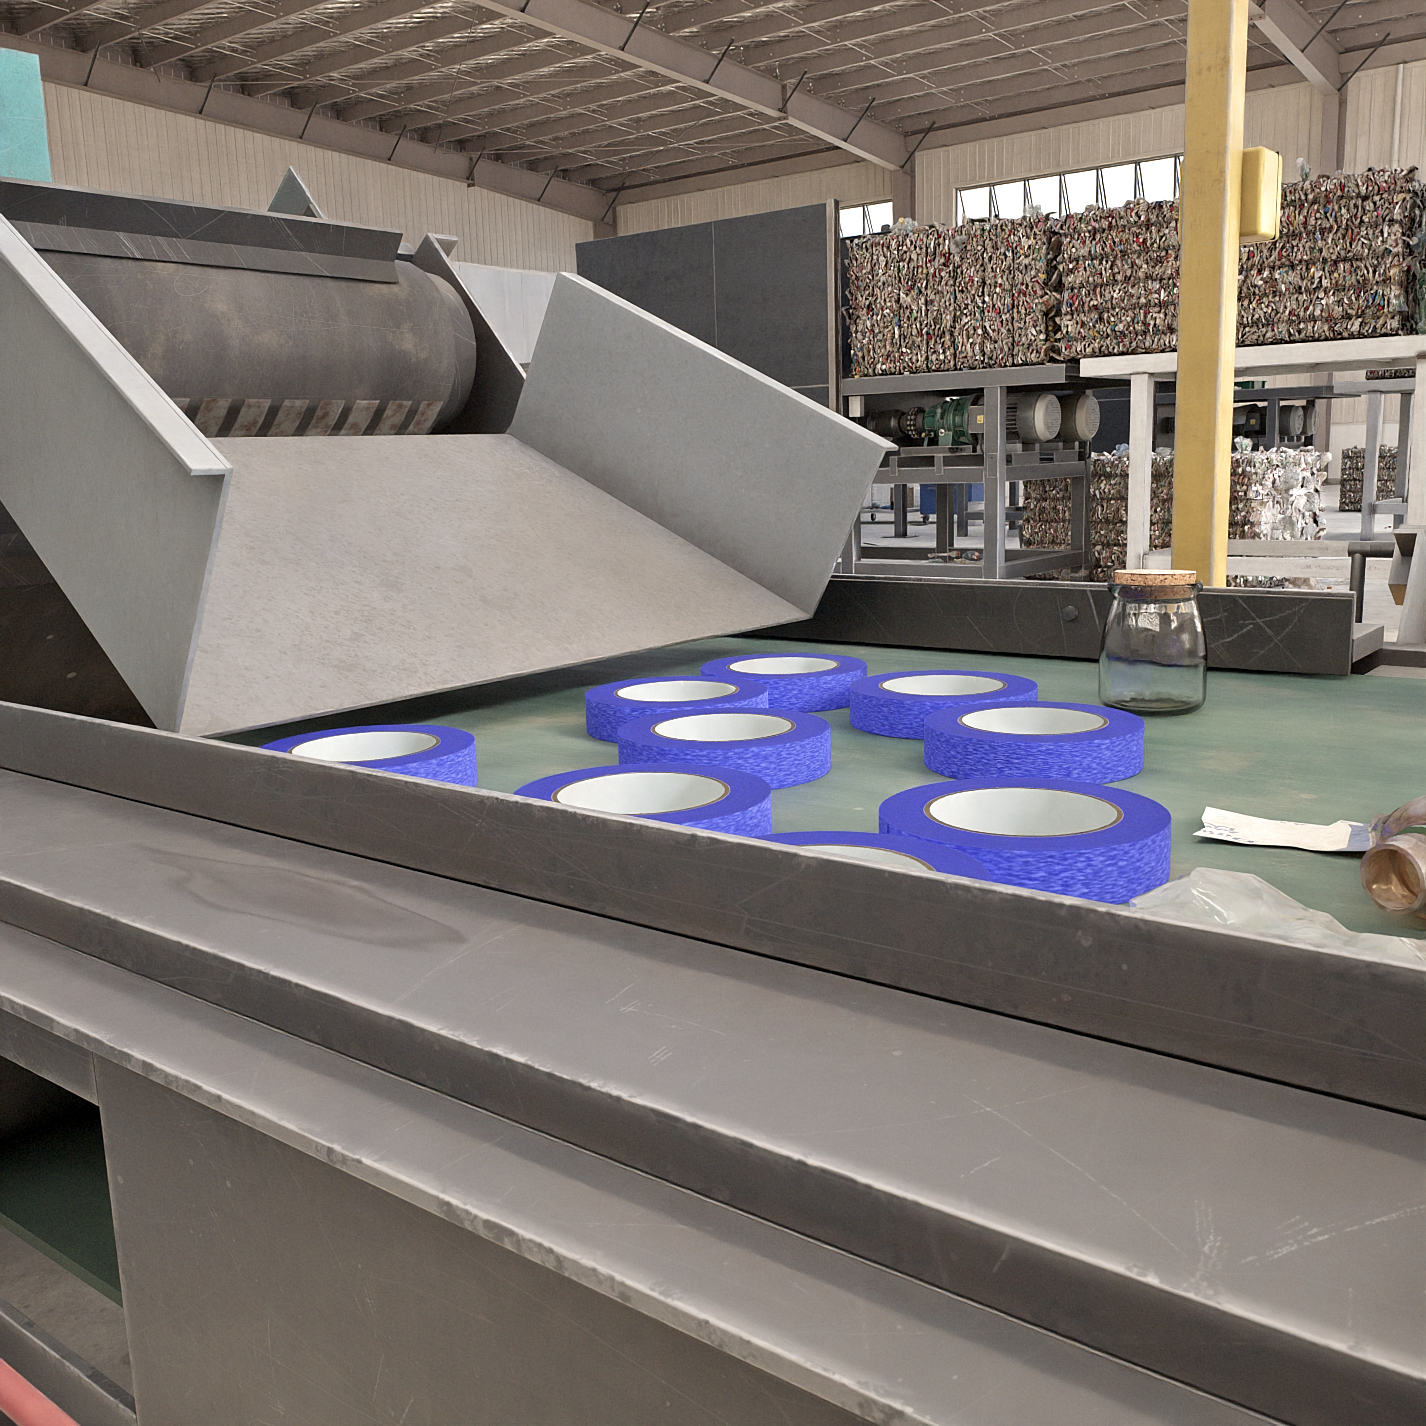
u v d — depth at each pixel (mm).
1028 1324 261
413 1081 370
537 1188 315
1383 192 7007
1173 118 28494
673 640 1051
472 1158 329
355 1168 333
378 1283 396
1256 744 798
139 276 1071
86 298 1032
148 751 605
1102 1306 250
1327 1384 226
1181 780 720
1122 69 27281
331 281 1216
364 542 1008
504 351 1355
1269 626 1016
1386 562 7221
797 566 1187
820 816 671
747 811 596
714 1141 304
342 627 892
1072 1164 283
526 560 1081
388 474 1129
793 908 395
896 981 377
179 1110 453
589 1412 346
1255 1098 308
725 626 1107
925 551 10317
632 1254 287
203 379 1118
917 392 9800
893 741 837
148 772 608
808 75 27597
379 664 869
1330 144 26236
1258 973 314
